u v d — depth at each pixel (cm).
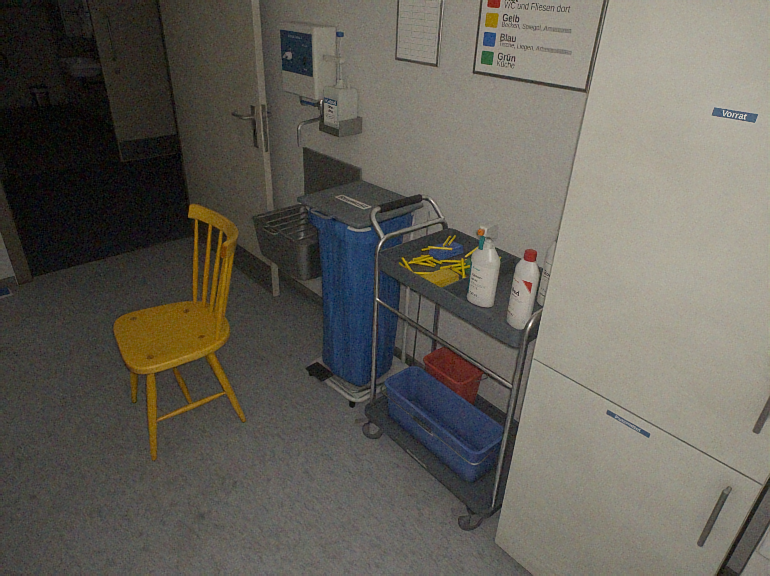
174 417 234.1
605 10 150.7
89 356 268.9
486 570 178.4
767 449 105.0
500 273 186.7
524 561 169.8
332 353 246.8
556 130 173.5
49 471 207.0
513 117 183.7
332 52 237.0
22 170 508.2
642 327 116.2
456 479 192.7
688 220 102.6
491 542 187.3
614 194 111.7
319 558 179.8
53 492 198.8
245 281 340.5
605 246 116.7
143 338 209.4
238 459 215.1
